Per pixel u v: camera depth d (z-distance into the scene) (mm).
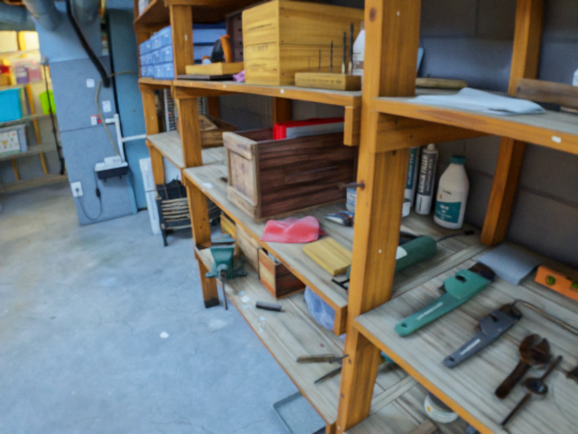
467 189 982
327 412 913
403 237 990
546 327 613
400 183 614
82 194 2923
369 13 486
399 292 750
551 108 480
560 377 495
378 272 670
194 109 1577
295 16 728
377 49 493
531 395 464
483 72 921
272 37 748
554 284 721
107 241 2763
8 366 1464
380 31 479
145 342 1728
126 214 3237
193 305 2029
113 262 2460
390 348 598
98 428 1231
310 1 1171
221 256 1435
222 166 1681
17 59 3646
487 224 927
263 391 1470
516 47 735
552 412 436
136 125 3065
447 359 549
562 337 582
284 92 709
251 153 981
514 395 478
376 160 561
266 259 1388
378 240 635
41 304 1958
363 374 788
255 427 1299
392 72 516
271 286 1407
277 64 756
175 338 1767
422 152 1191
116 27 2664
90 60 2604
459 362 545
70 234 2875
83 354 1611
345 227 1054
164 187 2674
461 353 559
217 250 1438
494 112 375
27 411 1246
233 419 1331
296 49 759
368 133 529
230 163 1174
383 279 688
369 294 680
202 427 1288
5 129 3784
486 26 870
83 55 2574
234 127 2069
